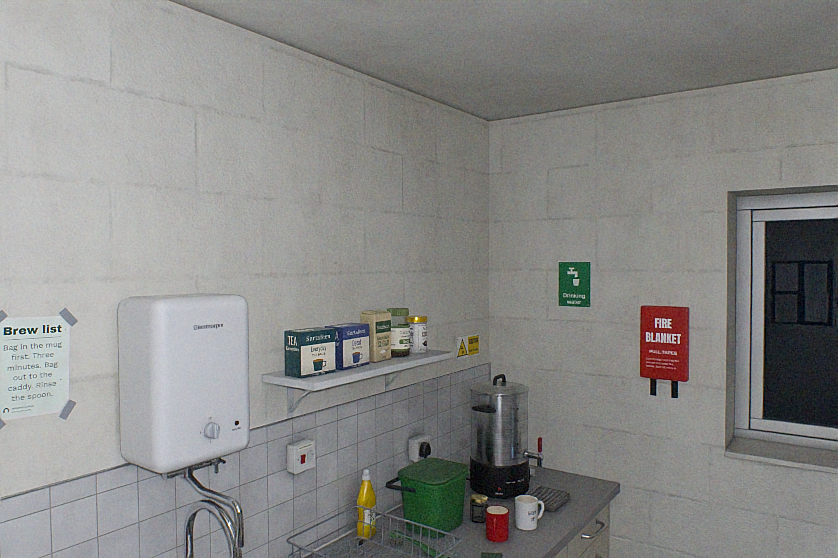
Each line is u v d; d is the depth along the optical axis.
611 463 2.534
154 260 1.485
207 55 1.600
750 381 2.434
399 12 1.593
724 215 2.262
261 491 1.752
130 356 1.348
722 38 1.775
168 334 1.307
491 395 2.328
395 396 2.267
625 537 2.504
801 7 1.550
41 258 1.274
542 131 2.687
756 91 2.189
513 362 2.795
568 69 2.071
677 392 2.351
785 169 2.141
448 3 1.538
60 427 1.307
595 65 2.028
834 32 1.718
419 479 2.018
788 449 2.258
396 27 1.695
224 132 1.647
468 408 2.701
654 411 2.427
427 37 1.772
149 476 1.469
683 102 2.338
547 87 2.286
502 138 2.804
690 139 2.326
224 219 1.651
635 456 2.475
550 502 2.256
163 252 1.504
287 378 1.694
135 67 1.438
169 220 1.517
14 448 1.233
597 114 2.539
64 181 1.310
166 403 1.306
